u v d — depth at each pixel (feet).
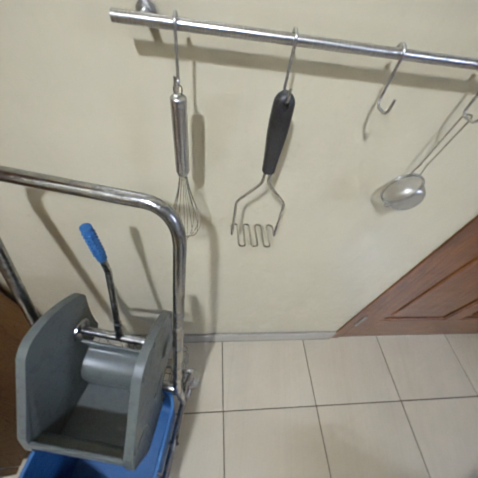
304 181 1.602
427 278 2.742
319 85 1.166
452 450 3.450
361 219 1.923
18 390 1.553
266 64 1.088
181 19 0.859
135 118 1.233
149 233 1.905
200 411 3.380
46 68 1.052
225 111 1.233
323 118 1.289
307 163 1.497
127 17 0.841
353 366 3.975
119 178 1.501
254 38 0.906
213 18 0.959
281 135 1.092
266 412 3.463
